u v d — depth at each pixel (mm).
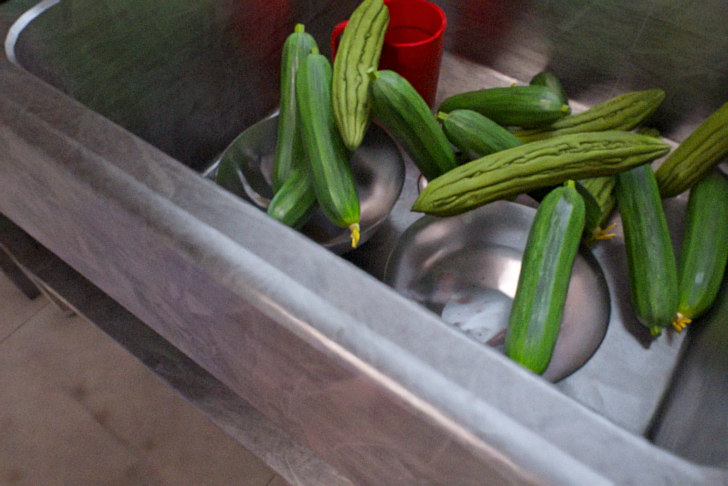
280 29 568
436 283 461
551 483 191
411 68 542
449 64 651
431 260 462
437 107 609
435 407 208
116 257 375
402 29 593
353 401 246
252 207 271
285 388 335
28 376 1087
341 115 422
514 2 574
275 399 373
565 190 410
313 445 400
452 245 466
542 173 420
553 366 405
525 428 204
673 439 348
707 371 362
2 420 1038
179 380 859
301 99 451
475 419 205
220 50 517
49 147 294
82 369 1093
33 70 376
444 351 222
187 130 526
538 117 469
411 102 416
